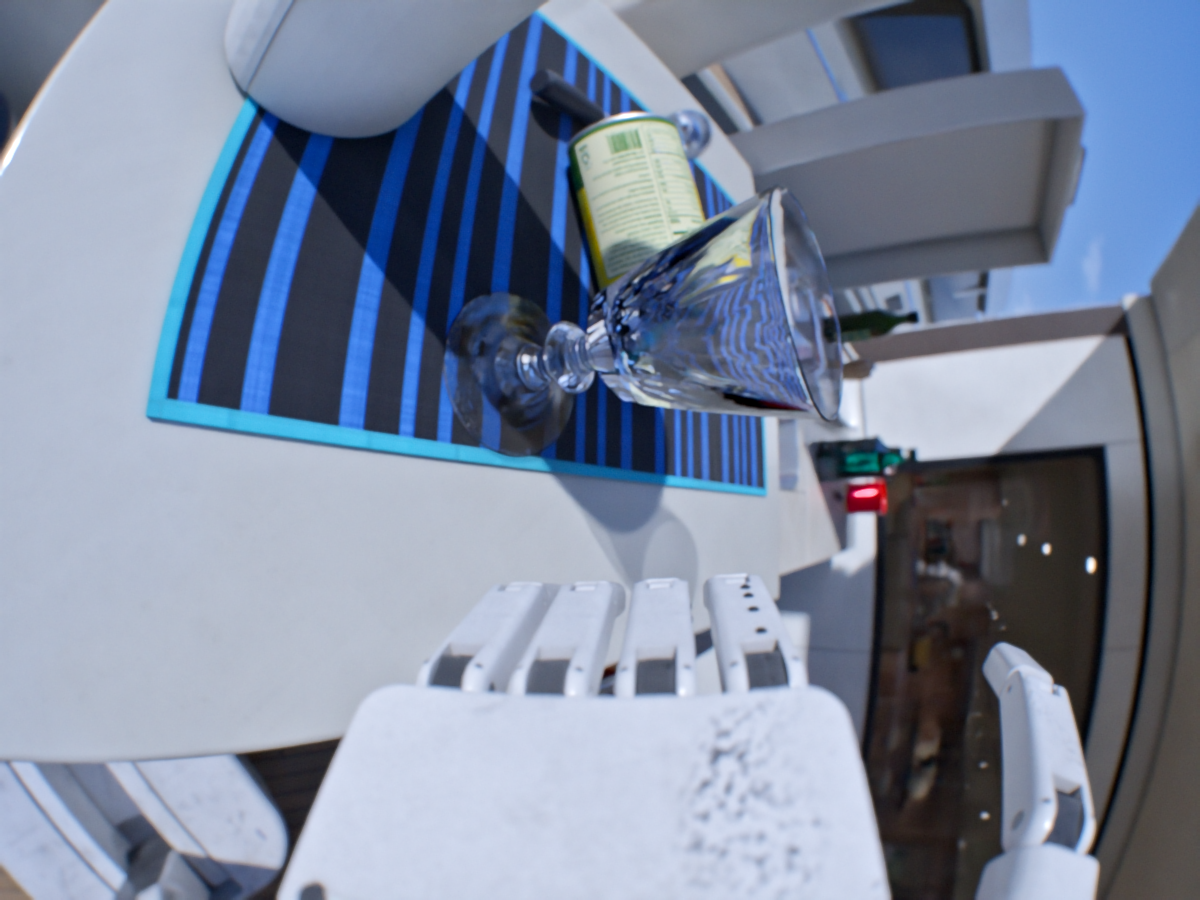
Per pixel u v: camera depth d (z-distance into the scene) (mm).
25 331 81
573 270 298
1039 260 707
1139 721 788
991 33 1586
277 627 151
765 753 57
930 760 6162
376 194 192
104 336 106
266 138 148
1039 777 50
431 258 216
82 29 213
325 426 173
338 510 177
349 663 172
